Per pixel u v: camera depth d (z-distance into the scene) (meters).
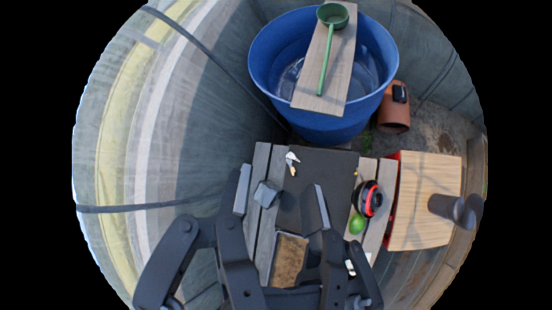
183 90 0.425
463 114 0.679
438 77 0.551
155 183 0.375
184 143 0.479
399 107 0.761
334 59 0.372
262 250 0.597
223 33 0.498
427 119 0.913
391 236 0.476
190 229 0.051
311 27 0.567
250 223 0.626
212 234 0.058
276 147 0.613
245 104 0.792
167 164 0.423
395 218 0.479
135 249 2.763
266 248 0.591
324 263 0.065
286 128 1.260
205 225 0.060
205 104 0.536
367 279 0.064
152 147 0.353
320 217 0.088
